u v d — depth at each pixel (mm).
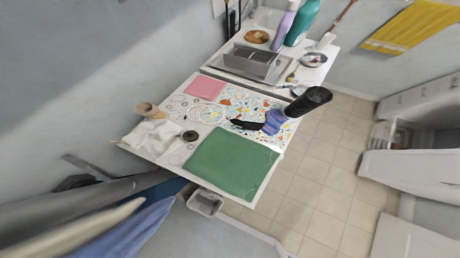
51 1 313
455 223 968
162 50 635
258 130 583
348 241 1175
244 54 735
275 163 541
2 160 399
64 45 369
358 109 1720
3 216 217
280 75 717
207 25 790
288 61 770
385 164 1154
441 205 1073
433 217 1071
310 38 1331
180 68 811
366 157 1346
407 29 954
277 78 716
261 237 1118
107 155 729
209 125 607
